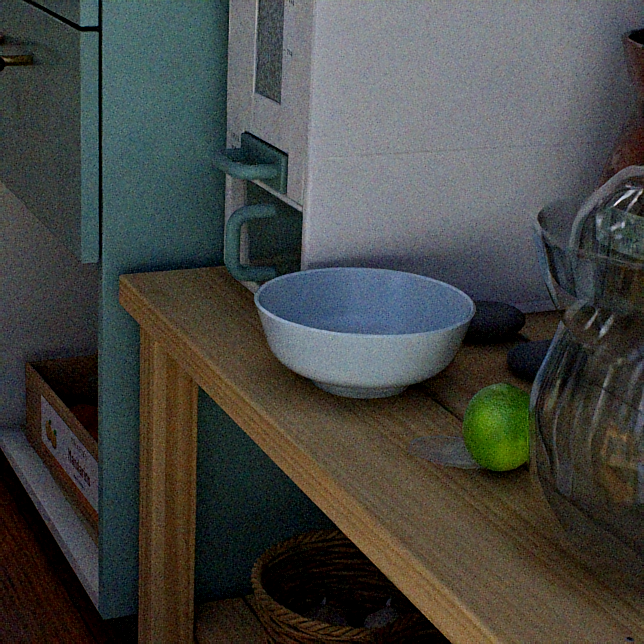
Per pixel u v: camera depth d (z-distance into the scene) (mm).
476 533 950
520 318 1279
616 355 1274
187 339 1268
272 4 1284
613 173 1241
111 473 1524
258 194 1421
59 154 1482
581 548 937
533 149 1316
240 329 1296
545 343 1207
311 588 1521
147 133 1429
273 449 1108
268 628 1410
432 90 1258
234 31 1357
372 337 1093
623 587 892
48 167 1526
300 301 1232
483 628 843
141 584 1520
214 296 1378
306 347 1114
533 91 1298
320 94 1218
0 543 1895
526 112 1302
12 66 1628
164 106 1428
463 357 1253
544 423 1126
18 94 1614
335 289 1247
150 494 1463
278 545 1489
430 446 1076
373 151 1253
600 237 1252
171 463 1454
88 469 1717
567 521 972
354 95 1231
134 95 1413
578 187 1348
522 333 1317
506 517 974
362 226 1271
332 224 1259
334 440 1079
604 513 985
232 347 1253
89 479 1718
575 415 1143
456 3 1242
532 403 1018
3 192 1898
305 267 1262
